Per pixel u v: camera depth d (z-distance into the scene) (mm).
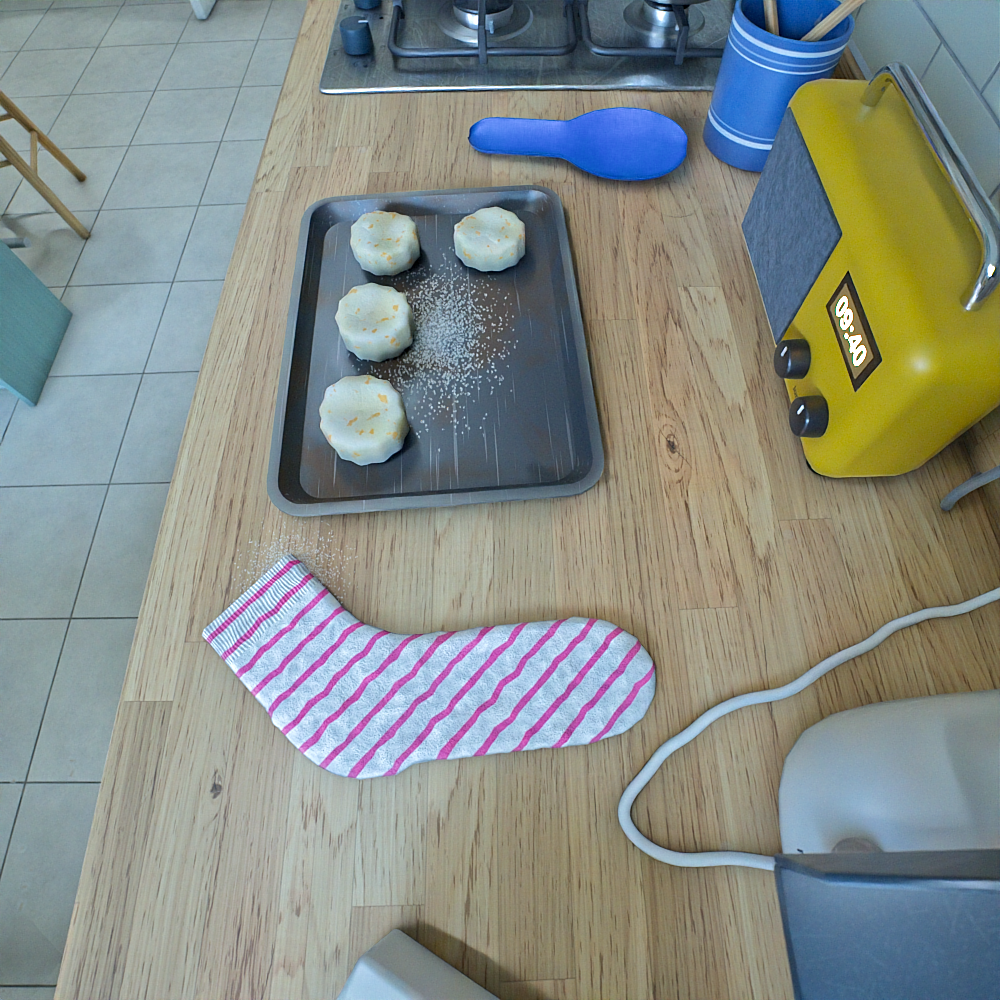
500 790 337
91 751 1144
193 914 305
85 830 1081
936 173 353
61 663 1218
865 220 339
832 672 369
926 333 298
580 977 297
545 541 406
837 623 383
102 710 1179
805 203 391
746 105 529
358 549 401
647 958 301
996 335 296
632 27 691
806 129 391
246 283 506
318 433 438
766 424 450
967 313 302
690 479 429
